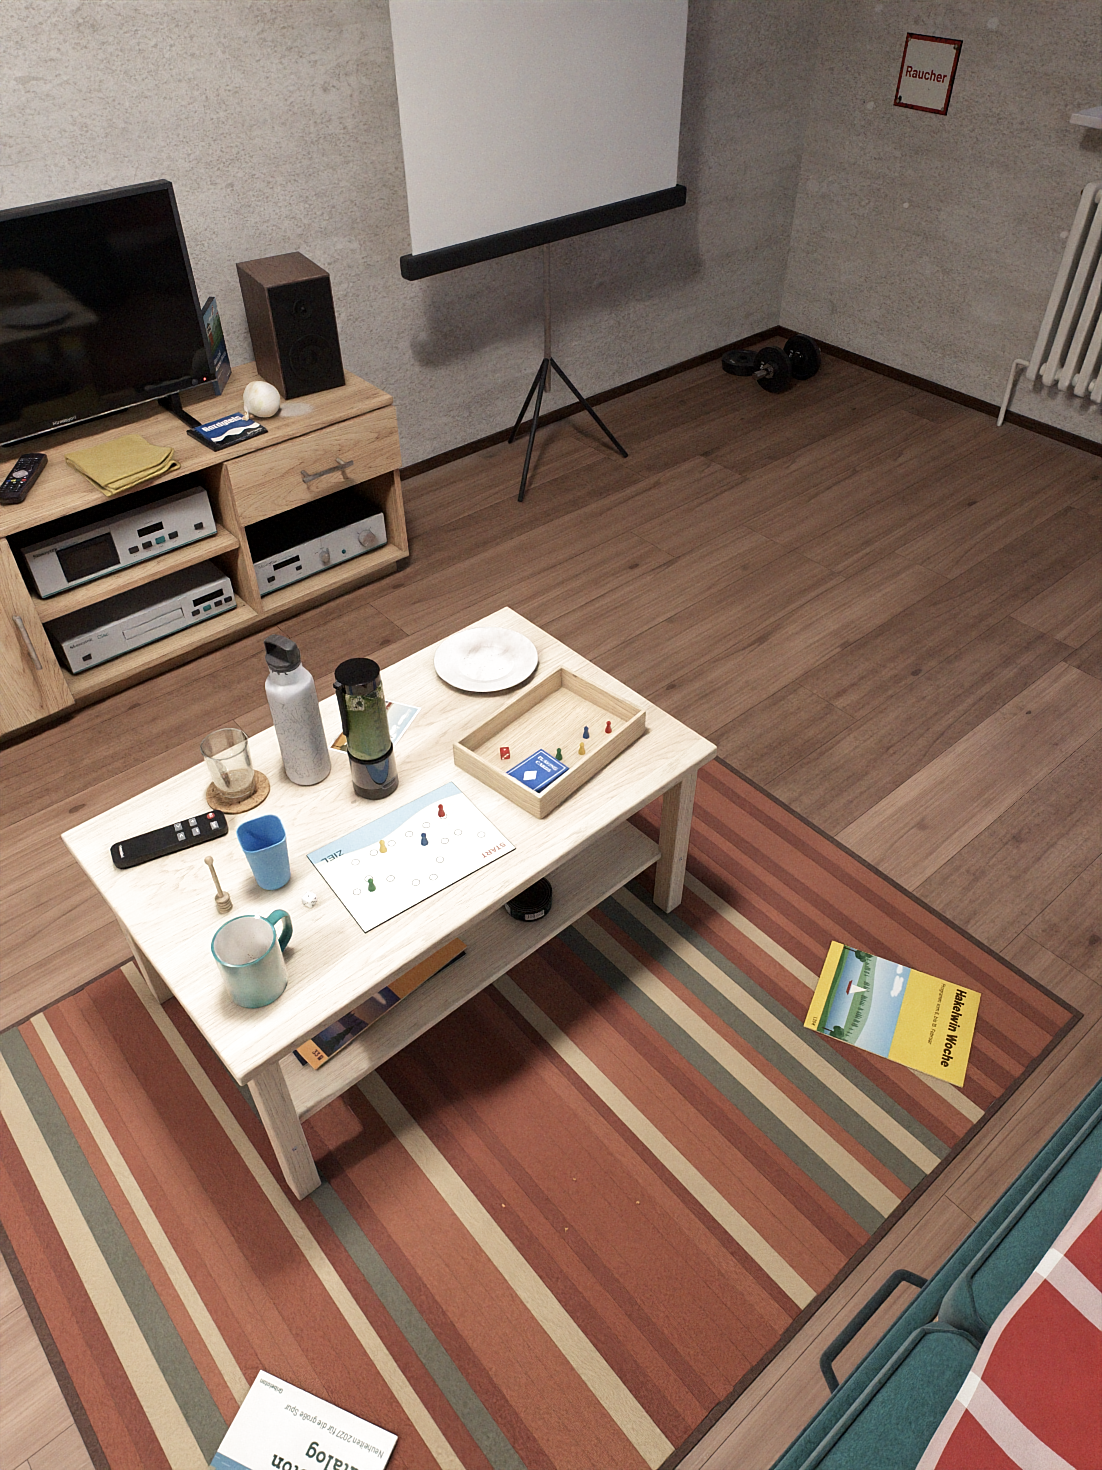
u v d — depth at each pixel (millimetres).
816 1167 1619
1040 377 3329
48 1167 1626
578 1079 1733
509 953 1734
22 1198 1590
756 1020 1814
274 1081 1374
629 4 2629
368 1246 1534
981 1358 973
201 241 2498
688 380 3816
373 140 2648
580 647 2620
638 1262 1515
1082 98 2954
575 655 1908
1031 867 2074
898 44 3280
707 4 3105
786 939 1942
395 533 2799
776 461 3347
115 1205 1582
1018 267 3299
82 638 2376
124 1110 1697
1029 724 2393
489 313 3165
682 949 1927
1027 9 2961
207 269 2541
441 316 3057
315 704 1577
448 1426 1364
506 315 3211
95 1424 1368
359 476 2565
